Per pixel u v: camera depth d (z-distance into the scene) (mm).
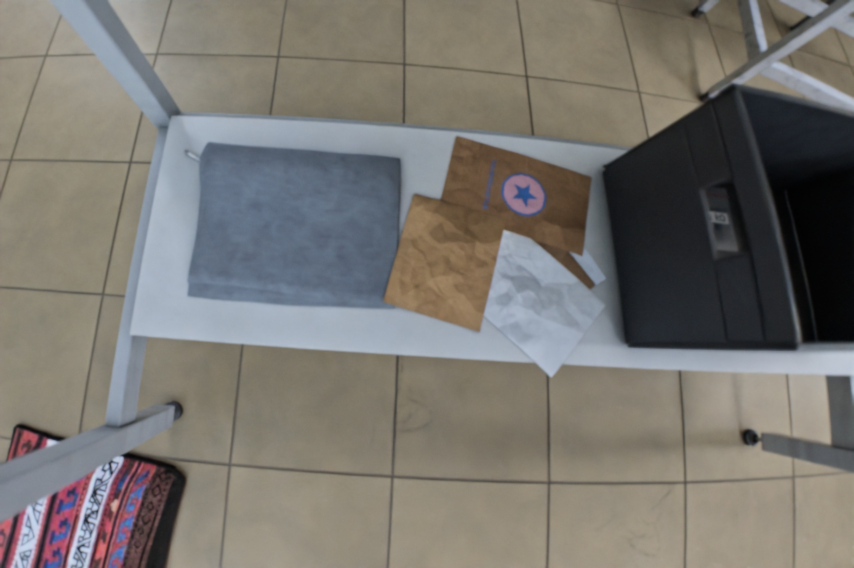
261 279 384
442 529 503
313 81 651
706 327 278
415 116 636
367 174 385
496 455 523
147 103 400
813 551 481
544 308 380
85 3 265
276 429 532
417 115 636
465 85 650
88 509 489
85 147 626
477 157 418
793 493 504
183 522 505
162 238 400
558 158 419
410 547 499
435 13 685
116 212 601
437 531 503
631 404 536
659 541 494
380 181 385
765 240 230
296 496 513
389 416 535
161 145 443
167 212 406
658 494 508
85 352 554
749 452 518
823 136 283
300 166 378
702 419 530
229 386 544
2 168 620
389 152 420
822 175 353
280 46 670
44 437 522
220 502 511
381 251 392
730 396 536
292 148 402
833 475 505
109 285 575
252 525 505
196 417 535
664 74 662
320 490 515
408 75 654
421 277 389
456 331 379
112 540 483
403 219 403
